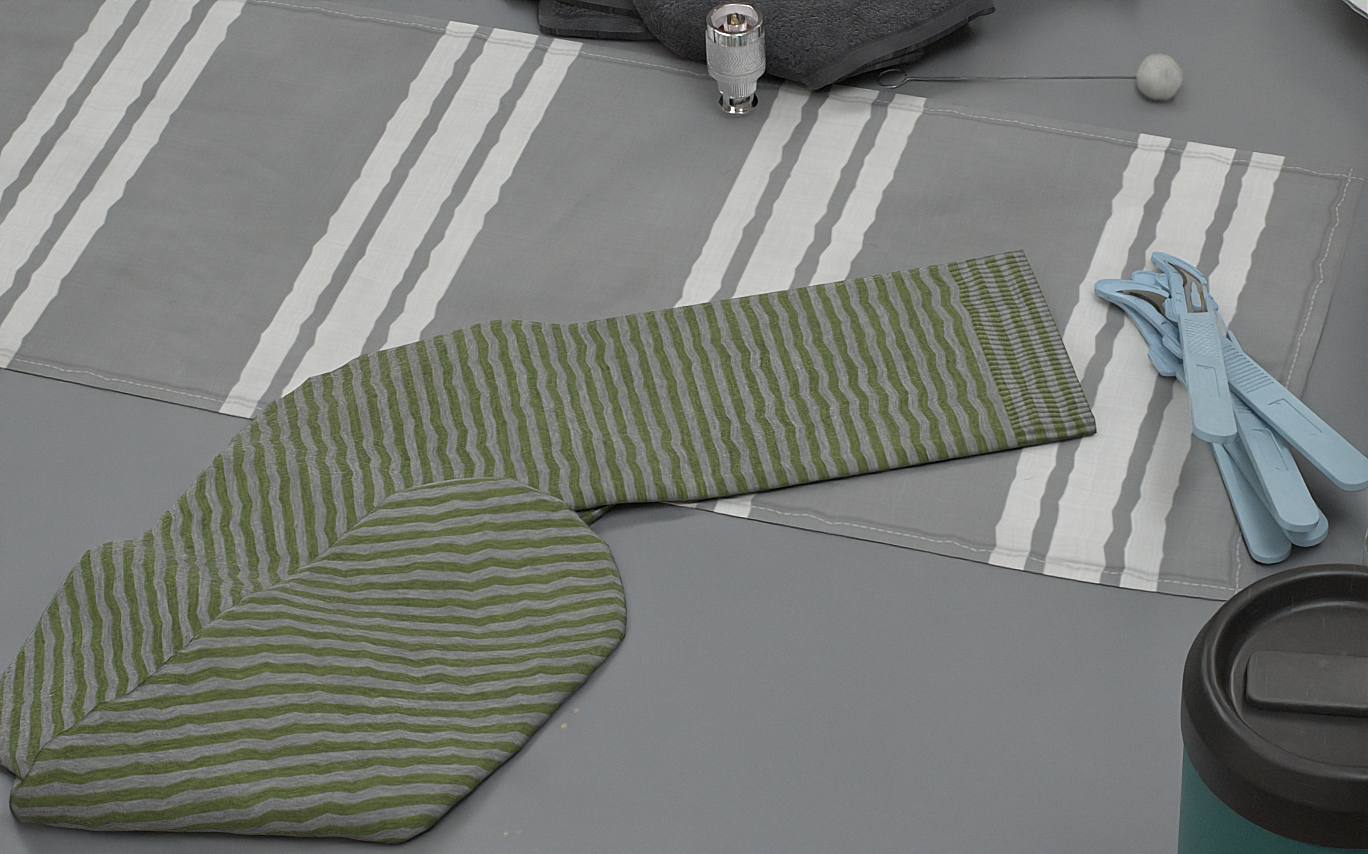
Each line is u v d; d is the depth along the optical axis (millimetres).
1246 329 1345
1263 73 1451
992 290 1357
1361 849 968
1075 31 1475
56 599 1253
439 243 1398
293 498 1282
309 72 1475
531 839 1189
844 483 1298
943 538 1276
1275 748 965
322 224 1409
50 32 1501
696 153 1430
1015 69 1459
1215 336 1307
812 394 1322
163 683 1197
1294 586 1009
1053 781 1197
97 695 1225
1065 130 1430
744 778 1204
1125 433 1310
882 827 1187
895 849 1180
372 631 1229
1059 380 1322
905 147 1427
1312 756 974
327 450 1303
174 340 1365
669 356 1339
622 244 1393
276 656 1206
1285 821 969
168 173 1434
